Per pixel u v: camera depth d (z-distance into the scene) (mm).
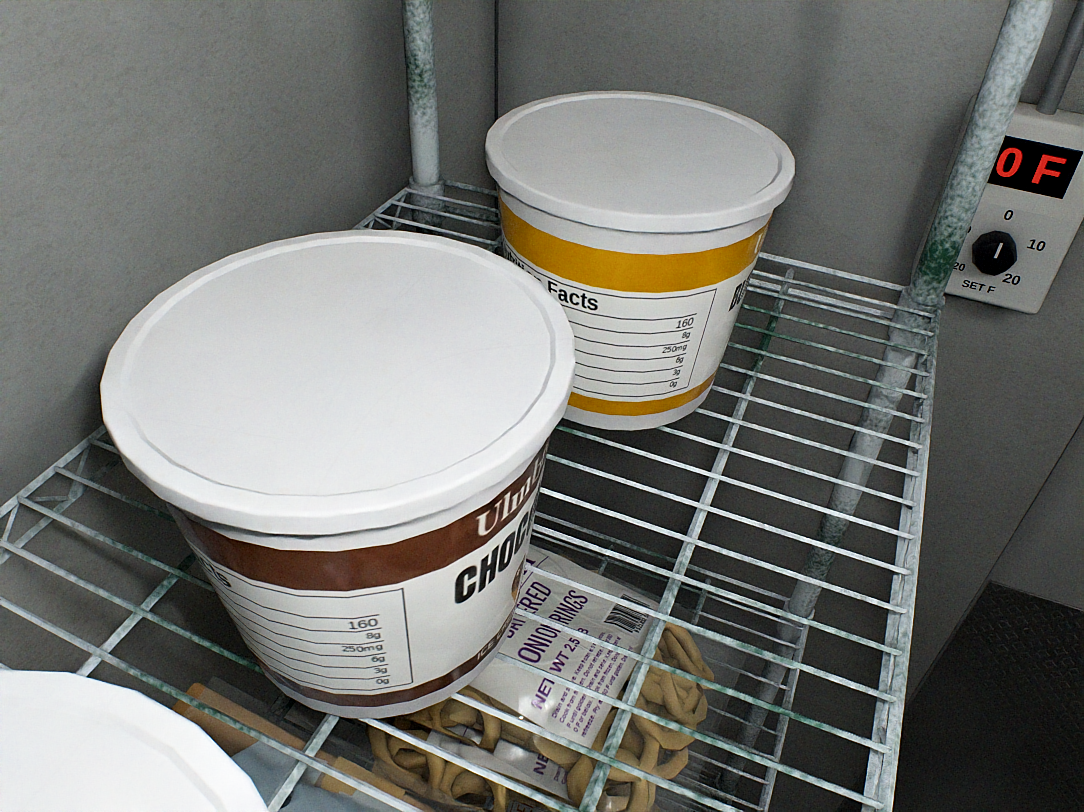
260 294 317
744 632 1262
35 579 489
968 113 691
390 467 247
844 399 519
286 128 590
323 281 325
